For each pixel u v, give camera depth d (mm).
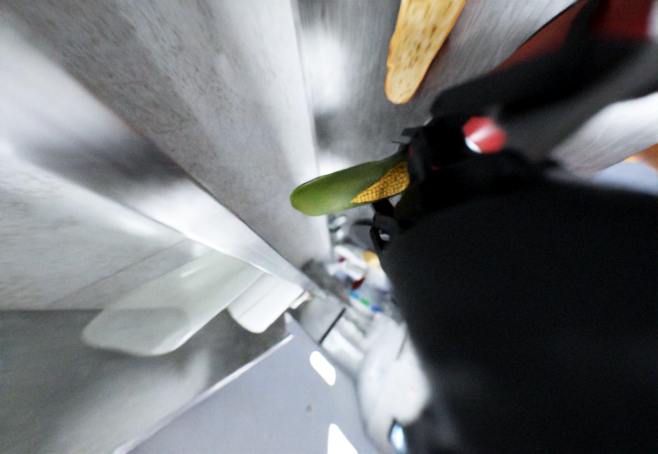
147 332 321
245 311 429
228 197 364
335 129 439
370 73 296
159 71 196
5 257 191
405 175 124
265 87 291
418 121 309
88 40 155
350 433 1889
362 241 916
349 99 355
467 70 226
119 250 270
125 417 203
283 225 601
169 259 345
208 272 454
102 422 188
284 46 276
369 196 133
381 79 293
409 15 203
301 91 347
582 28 90
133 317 328
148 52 183
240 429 1118
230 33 221
